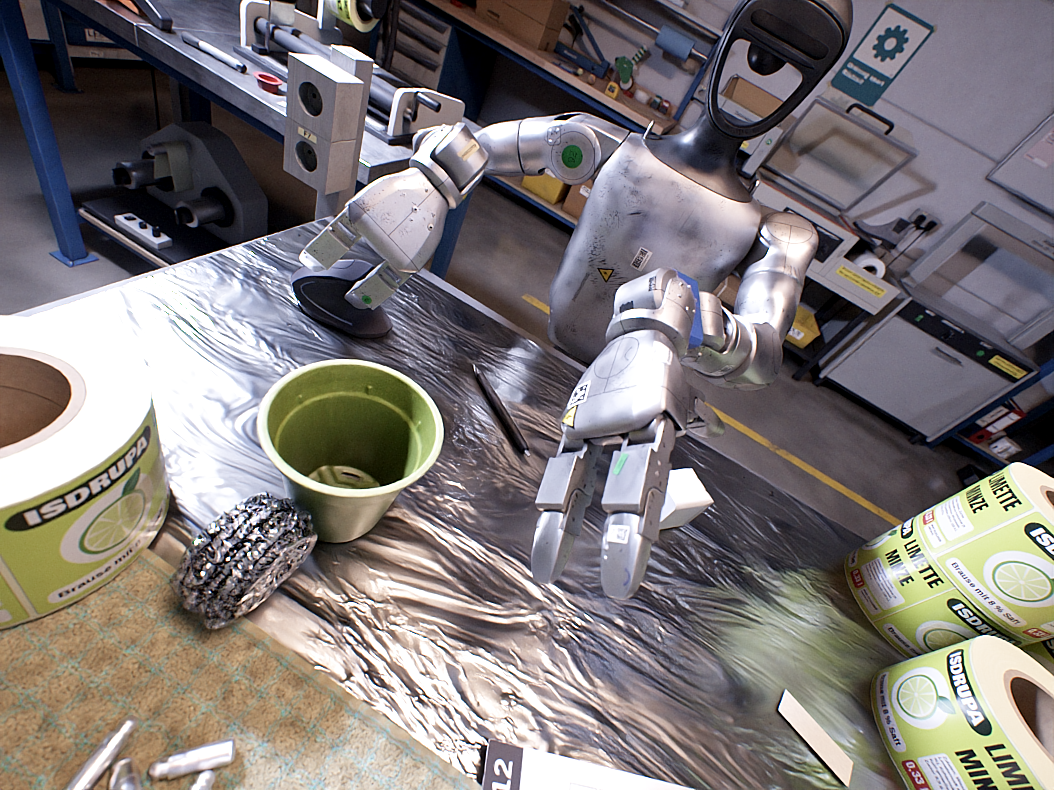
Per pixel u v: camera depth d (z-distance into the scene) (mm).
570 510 282
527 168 584
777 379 3017
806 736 397
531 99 3418
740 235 538
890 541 541
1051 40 2377
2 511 203
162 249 1383
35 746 228
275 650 292
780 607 491
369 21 1097
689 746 355
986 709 368
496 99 3508
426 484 425
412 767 278
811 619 497
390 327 542
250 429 394
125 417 252
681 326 320
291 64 580
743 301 519
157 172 1366
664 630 417
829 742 401
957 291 3071
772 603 491
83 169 1794
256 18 961
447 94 3027
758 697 407
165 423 369
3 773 218
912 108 2697
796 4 401
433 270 1549
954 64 2545
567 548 276
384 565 359
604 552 244
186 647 276
